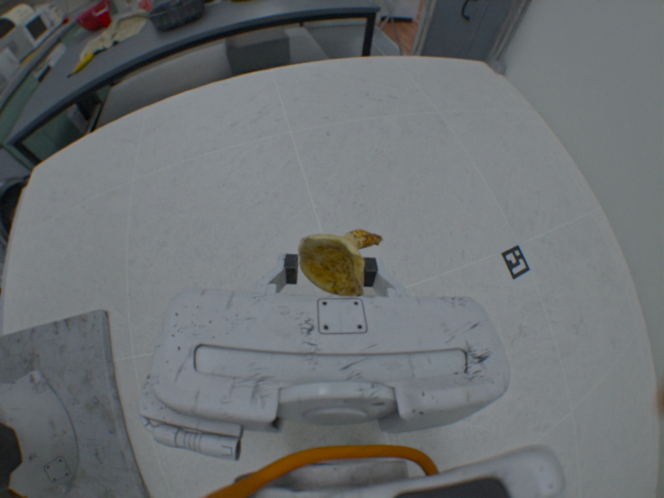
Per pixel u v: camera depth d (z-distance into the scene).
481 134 0.386
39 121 0.557
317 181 0.331
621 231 0.312
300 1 0.761
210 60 1.480
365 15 0.795
